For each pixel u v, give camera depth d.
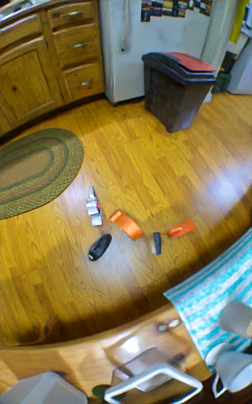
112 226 0.764
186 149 0.945
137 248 0.723
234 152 0.953
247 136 1.035
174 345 0.213
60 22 0.414
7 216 0.768
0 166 0.908
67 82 0.820
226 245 0.714
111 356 0.206
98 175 0.871
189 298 0.253
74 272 0.677
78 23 0.473
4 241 0.719
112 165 0.895
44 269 0.675
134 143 0.957
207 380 0.368
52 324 0.505
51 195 0.818
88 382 0.168
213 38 0.599
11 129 0.895
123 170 0.882
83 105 1.127
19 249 0.707
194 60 0.586
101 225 0.766
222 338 0.204
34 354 0.190
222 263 0.303
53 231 0.751
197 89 0.653
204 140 0.982
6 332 0.497
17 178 0.864
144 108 1.100
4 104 0.697
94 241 0.736
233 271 0.265
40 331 0.537
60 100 0.921
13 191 0.829
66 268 0.683
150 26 0.532
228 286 0.253
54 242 0.730
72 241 0.734
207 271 0.317
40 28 0.397
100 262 0.698
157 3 0.368
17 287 0.625
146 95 0.959
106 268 0.688
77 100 1.077
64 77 0.780
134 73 0.850
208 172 0.882
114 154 0.925
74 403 0.097
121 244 0.731
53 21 0.389
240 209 0.789
